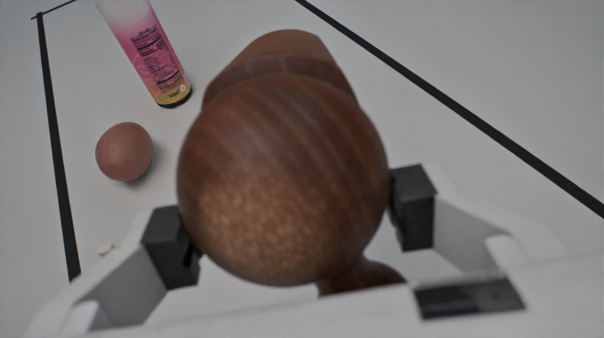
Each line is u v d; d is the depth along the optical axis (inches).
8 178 18.98
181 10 27.12
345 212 3.11
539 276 2.28
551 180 13.61
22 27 30.58
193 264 4.03
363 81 18.79
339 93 3.54
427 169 3.95
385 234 13.46
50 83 24.06
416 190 3.70
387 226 13.65
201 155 3.18
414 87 17.90
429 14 21.43
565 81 16.49
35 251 15.73
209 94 4.32
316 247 3.12
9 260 15.67
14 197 18.02
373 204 3.32
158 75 18.48
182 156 3.42
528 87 16.64
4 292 14.71
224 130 3.13
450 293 2.27
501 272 2.36
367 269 4.33
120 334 2.43
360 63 19.72
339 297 2.43
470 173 14.41
